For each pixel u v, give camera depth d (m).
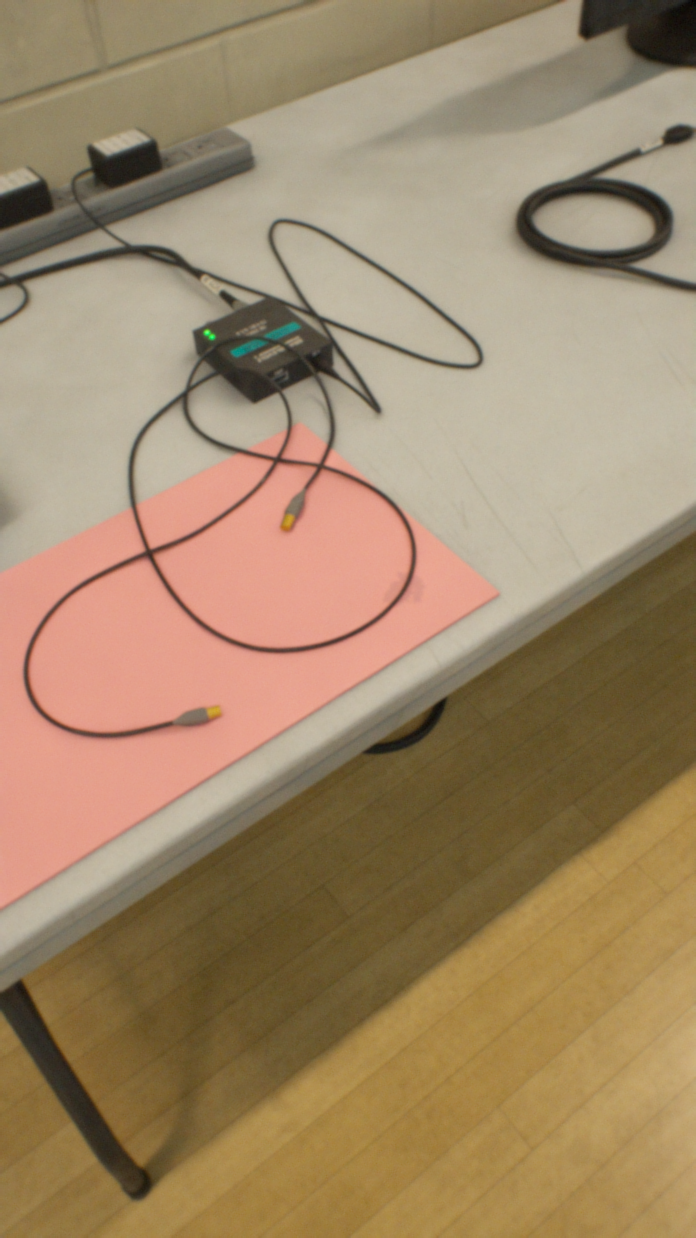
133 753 0.624
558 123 1.147
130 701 0.650
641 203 1.016
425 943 1.298
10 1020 0.942
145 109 1.162
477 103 1.190
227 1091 1.195
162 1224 1.110
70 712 0.647
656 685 1.540
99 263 1.002
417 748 1.488
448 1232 1.092
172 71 1.154
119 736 0.630
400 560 0.719
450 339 0.891
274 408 0.841
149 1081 1.206
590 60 1.252
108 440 0.825
